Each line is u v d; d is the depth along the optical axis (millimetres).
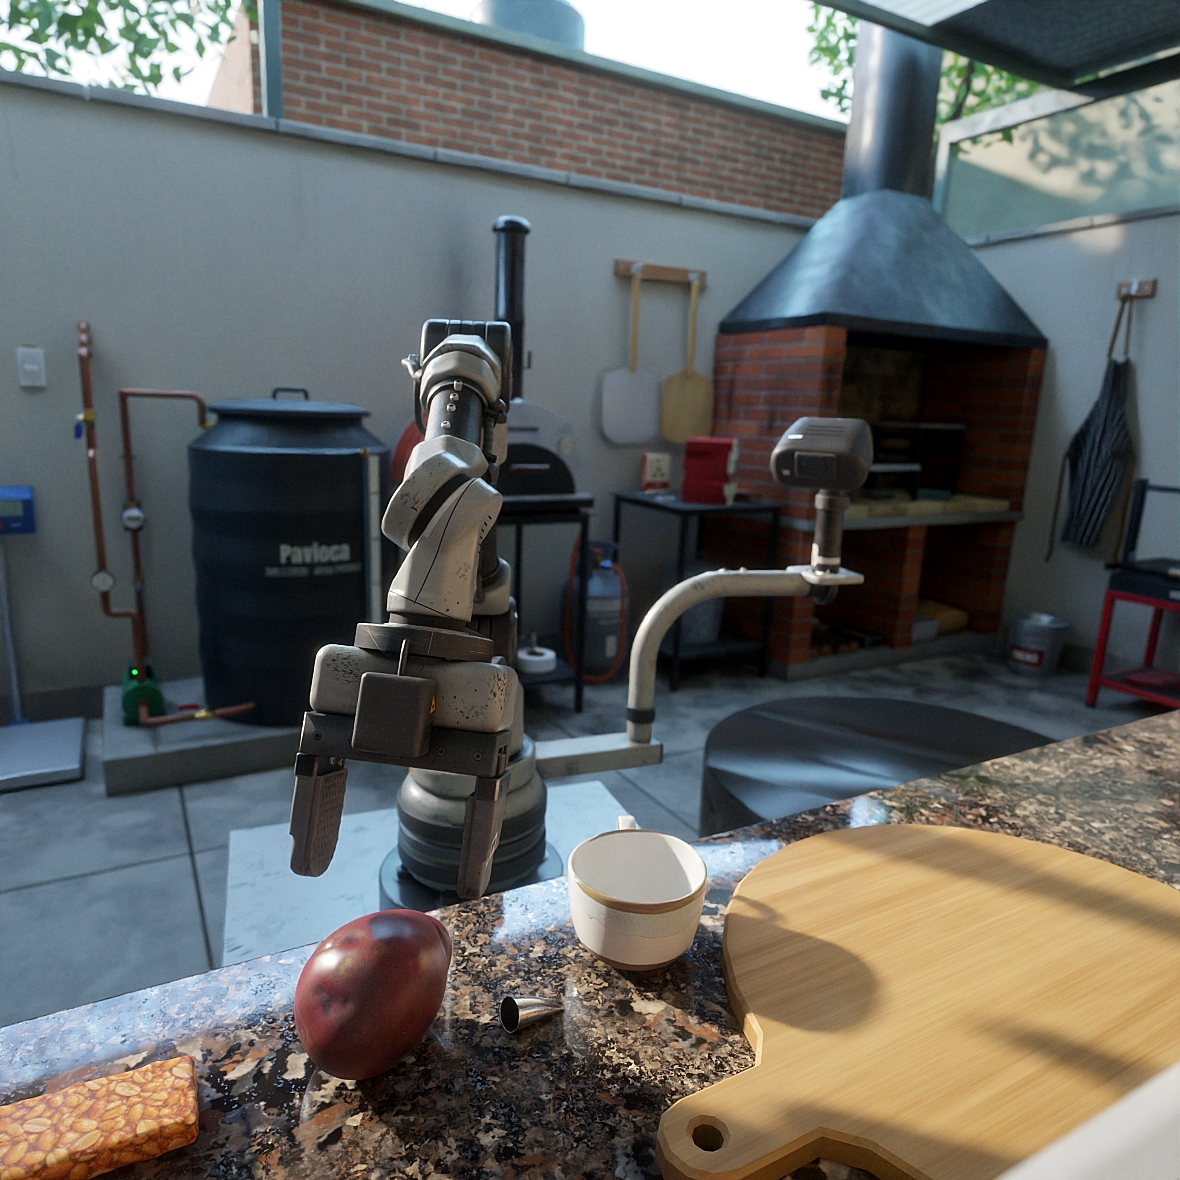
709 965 490
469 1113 382
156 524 3044
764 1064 397
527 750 776
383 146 3127
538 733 3095
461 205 3332
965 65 5365
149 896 2013
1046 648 3988
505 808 739
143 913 1947
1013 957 483
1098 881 567
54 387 2807
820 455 773
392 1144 365
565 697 3485
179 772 2575
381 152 3147
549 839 953
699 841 630
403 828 764
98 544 2546
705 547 4246
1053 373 4127
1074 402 4047
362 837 942
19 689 2889
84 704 3049
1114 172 6043
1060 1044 417
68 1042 415
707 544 4229
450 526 408
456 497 411
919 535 4013
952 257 3943
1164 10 3373
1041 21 3519
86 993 1684
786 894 537
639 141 6435
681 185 6691
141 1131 350
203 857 2189
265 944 753
